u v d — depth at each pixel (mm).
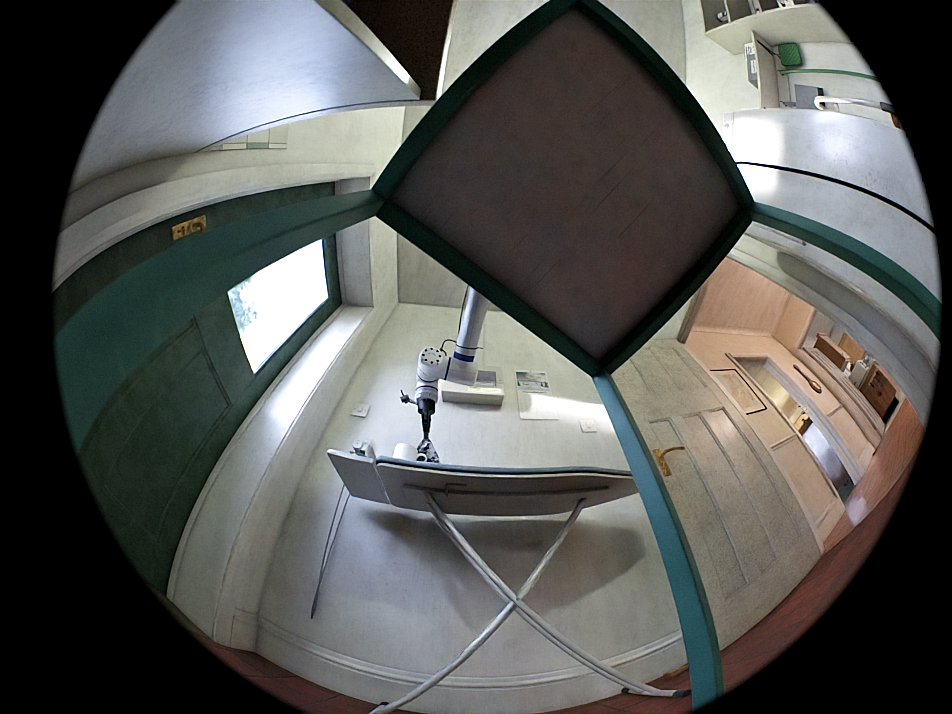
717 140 269
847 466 635
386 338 1893
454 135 302
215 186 383
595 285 400
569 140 307
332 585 492
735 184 301
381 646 332
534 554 747
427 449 946
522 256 378
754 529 539
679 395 1367
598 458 1175
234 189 460
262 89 160
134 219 156
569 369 1817
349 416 1225
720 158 287
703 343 2343
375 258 1675
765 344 2484
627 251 376
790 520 469
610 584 607
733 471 851
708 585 409
